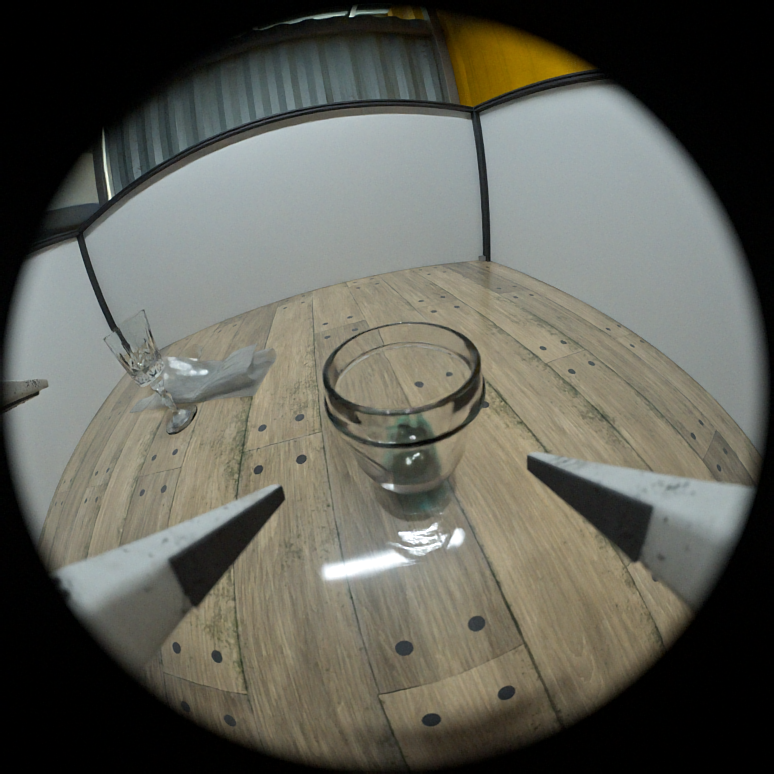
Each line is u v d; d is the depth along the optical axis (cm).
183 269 54.2
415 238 69.4
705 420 16.2
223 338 55.9
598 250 36.3
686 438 16.1
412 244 70.4
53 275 21.7
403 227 66.5
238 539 6.0
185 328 64.7
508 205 56.7
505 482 19.9
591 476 5.2
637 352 30.0
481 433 24.4
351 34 29.5
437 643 11.0
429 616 12.7
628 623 6.9
